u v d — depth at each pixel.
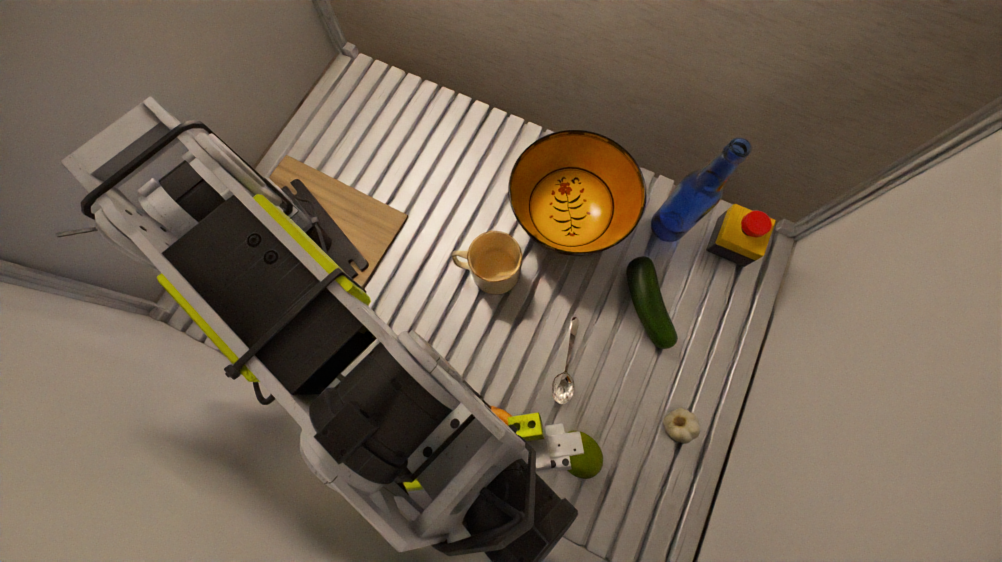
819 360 0.505
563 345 0.643
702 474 0.591
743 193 0.936
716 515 0.565
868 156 0.717
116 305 0.591
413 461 0.267
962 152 0.436
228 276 0.229
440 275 0.684
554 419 0.614
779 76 0.661
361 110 0.778
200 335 0.651
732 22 0.619
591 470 0.548
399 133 0.749
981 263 0.361
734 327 0.649
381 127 0.753
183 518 0.221
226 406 0.423
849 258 0.537
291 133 0.751
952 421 0.326
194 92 0.583
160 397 0.363
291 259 0.232
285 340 0.220
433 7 0.849
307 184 0.713
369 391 0.205
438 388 0.210
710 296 0.663
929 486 0.321
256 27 0.627
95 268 0.562
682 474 0.591
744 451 0.568
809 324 0.556
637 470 0.595
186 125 0.248
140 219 0.249
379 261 0.678
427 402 0.209
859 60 0.590
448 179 0.734
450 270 0.678
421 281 0.673
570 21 0.738
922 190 0.467
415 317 0.657
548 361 0.648
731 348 0.640
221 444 0.331
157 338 0.546
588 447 0.553
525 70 0.894
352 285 0.228
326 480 0.203
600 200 0.682
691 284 0.668
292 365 0.217
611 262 0.679
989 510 0.278
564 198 0.695
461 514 0.249
